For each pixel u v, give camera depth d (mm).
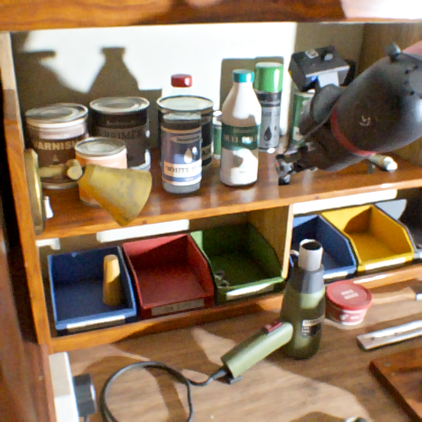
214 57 1041
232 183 918
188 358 927
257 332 891
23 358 193
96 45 955
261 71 1006
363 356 941
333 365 920
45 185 897
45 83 954
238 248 1236
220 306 1016
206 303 1051
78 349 939
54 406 525
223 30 1023
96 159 803
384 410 831
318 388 871
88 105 999
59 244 1107
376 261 1157
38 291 568
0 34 597
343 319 1011
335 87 656
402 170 982
